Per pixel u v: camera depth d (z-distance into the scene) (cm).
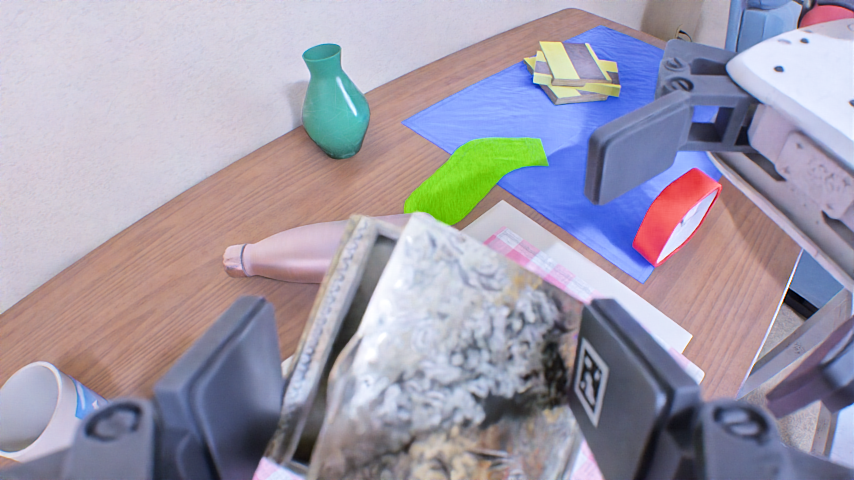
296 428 9.4
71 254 54.6
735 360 40.1
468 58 85.4
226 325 7.6
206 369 6.3
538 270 49.6
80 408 29.0
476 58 85.3
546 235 53.2
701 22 196.8
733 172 14.4
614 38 92.2
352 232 10.8
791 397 7.9
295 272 45.7
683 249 50.6
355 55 73.9
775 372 64.9
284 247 45.5
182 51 52.0
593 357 8.6
